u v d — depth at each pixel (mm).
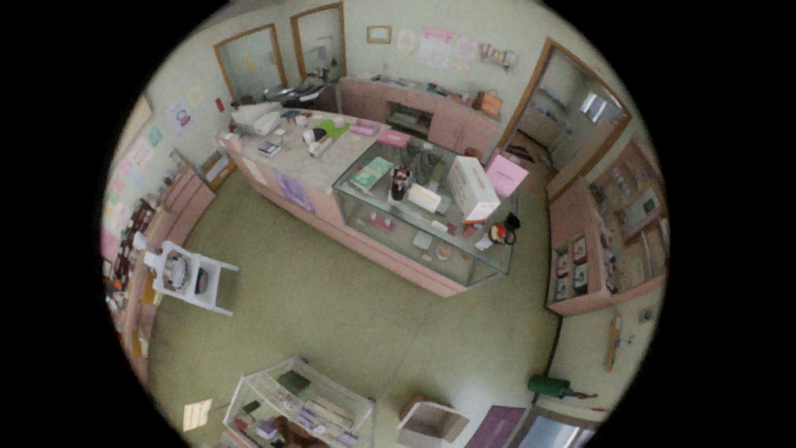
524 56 710
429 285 1311
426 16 788
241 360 1095
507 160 637
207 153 1577
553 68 1329
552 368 1014
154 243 891
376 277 1545
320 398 941
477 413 985
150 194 835
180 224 1374
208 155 1612
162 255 608
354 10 859
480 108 1367
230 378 973
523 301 1460
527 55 679
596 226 915
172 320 1049
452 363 1235
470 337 1331
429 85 1498
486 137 1505
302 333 1299
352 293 1477
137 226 678
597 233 881
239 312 1301
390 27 1031
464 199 689
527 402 950
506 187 760
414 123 1936
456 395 1096
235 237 1633
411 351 1286
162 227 987
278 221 1738
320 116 1089
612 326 524
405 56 1360
